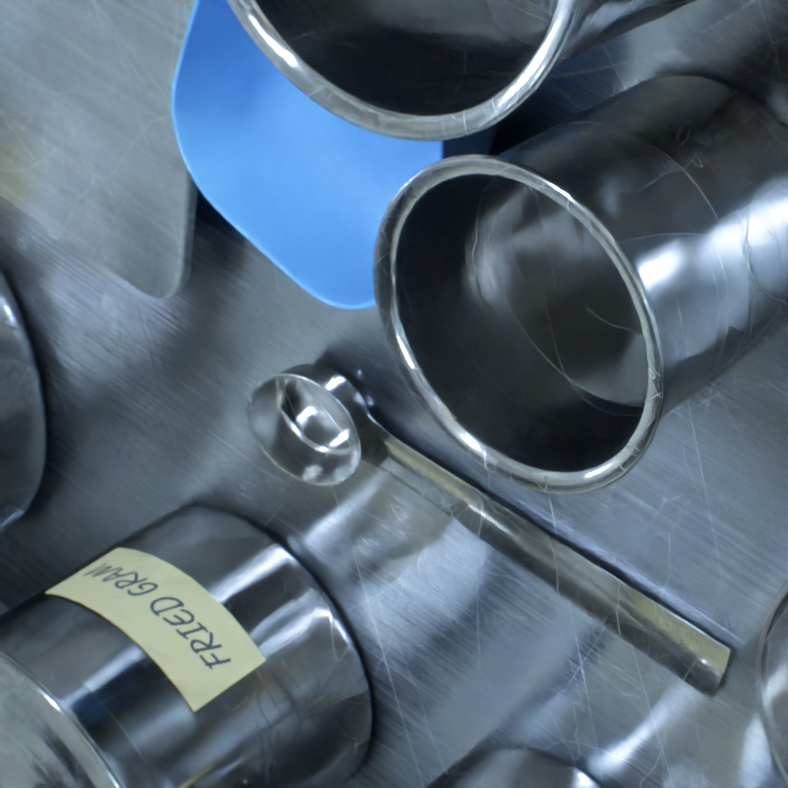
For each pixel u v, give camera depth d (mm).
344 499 683
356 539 689
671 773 640
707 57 508
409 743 724
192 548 702
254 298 666
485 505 634
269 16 431
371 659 715
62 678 640
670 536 593
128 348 725
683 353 459
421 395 496
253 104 598
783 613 496
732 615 591
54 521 812
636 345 539
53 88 655
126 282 708
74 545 811
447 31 456
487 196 505
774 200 486
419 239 488
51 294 741
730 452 563
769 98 502
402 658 703
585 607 624
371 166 594
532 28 465
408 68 438
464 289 510
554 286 537
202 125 587
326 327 649
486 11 468
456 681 689
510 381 512
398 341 494
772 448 553
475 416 498
